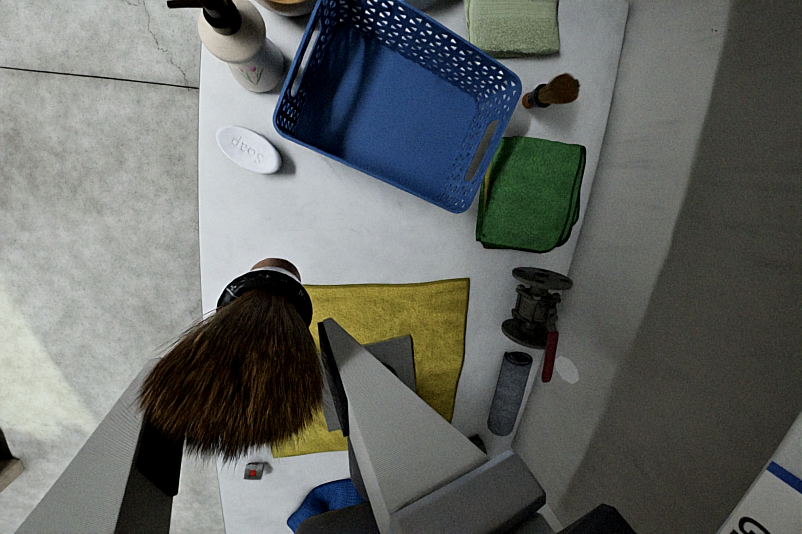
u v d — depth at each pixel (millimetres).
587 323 540
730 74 325
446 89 438
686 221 382
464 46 334
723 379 318
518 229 491
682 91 388
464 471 58
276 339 66
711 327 340
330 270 483
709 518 304
